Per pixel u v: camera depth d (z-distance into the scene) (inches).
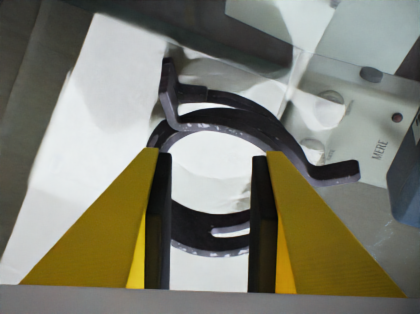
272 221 5.12
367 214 37.72
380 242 36.59
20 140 33.98
